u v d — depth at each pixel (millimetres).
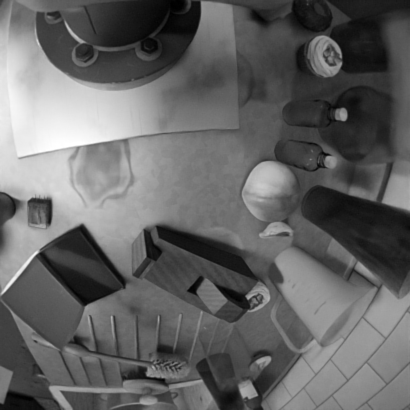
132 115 231
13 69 165
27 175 225
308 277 459
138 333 369
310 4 212
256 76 268
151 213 294
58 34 140
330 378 373
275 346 547
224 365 505
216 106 255
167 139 266
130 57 170
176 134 267
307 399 412
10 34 145
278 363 528
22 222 241
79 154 239
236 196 324
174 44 177
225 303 272
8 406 1235
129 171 266
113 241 292
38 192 237
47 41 139
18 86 175
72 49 150
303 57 256
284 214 268
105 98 215
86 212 266
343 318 391
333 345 396
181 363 377
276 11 217
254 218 349
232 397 614
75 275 278
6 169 212
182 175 289
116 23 114
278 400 511
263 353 542
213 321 414
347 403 300
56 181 241
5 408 1182
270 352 554
